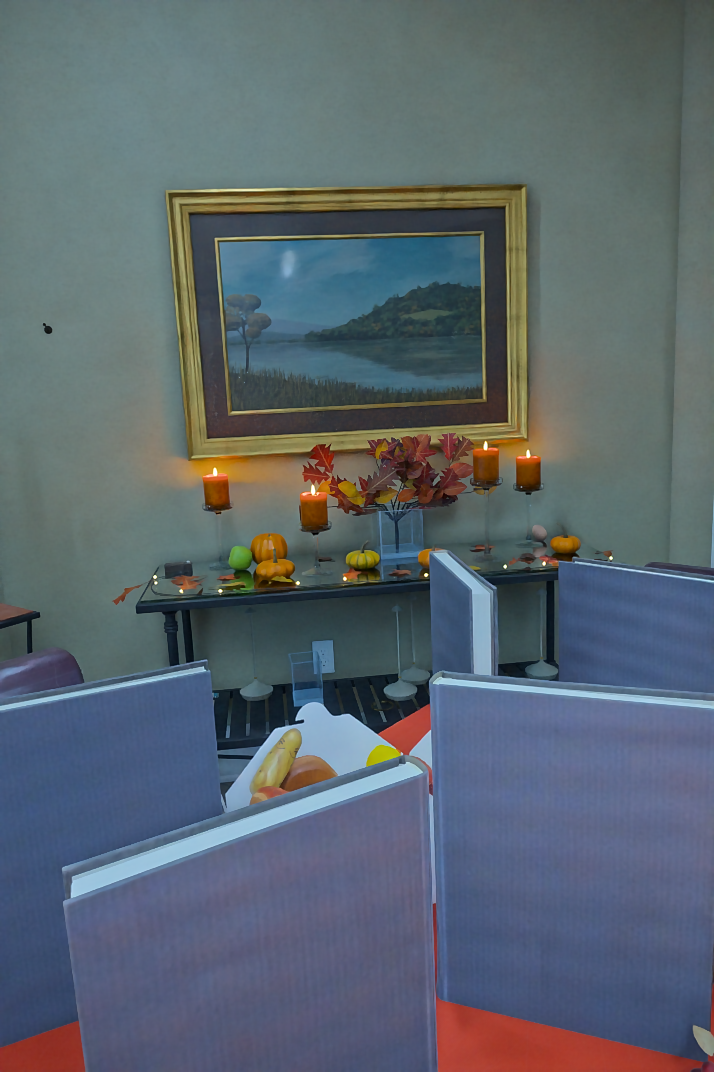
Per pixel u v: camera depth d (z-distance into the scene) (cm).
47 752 60.2
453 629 95.1
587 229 240.6
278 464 241.3
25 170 217.6
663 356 251.0
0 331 224.3
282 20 219.2
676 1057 58.5
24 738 59.4
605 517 258.4
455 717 59.5
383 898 45.6
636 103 235.7
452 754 60.2
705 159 236.2
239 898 40.6
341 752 87.9
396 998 47.2
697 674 87.2
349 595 204.2
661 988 57.9
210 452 234.0
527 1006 62.1
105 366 229.7
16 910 61.1
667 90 236.2
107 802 62.8
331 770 84.6
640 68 234.0
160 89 218.3
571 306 244.3
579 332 246.1
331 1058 45.3
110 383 230.7
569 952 60.0
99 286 225.5
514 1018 62.8
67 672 89.5
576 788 57.2
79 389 229.9
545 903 59.9
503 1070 58.1
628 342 248.7
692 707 53.4
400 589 205.7
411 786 45.5
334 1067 45.5
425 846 46.9
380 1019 46.8
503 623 260.5
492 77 229.1
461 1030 61.8
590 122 235.0
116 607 242.9
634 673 92.7
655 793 55.3
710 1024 60.0
